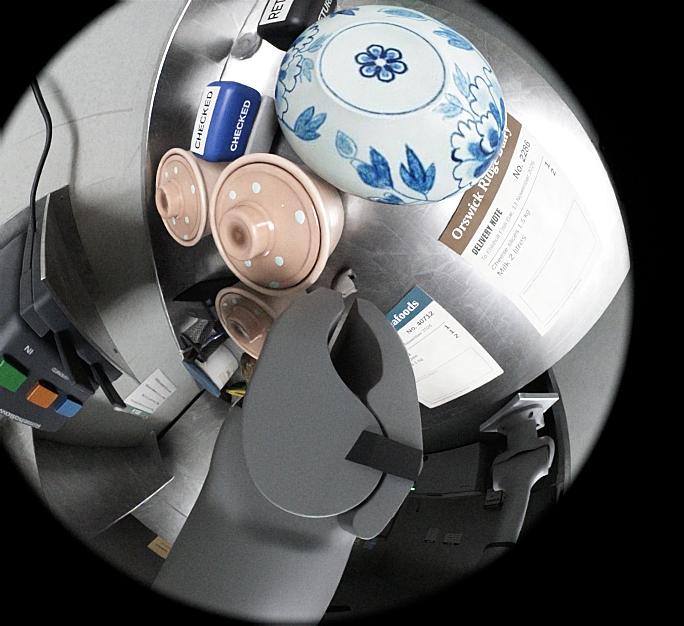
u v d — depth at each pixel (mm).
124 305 258
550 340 84
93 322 114
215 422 892
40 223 55
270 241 136
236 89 80
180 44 55
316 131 68
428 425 267
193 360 316
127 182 157
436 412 239
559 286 66
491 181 85
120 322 261
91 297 176
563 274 59
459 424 1336
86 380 63
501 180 78
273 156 98
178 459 637
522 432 92
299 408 50
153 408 529
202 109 90
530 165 51
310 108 61
